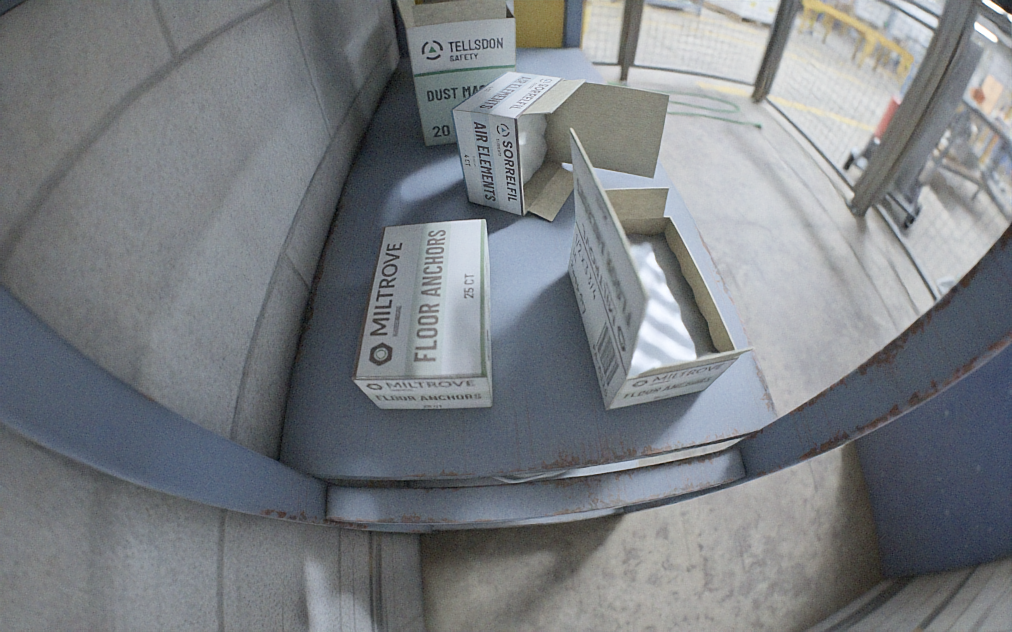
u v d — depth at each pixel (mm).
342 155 461
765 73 1722
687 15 3473
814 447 192
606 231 211
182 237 179
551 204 422
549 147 454
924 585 334
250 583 188
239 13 192
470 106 335
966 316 83
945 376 95
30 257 67
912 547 443
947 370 94
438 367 244
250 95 237
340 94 438
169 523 135
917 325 114
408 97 612
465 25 365
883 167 1069
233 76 209
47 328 61
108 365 116
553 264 376
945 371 95
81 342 99
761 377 301
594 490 275
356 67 489
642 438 278
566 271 371
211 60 177
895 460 577
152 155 143
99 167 104
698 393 296
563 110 401
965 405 382
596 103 380
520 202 394
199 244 197
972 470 329
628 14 1536
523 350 324
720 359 231
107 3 70
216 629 135
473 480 656
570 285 361
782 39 1469
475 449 277
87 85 80
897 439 582
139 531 110
